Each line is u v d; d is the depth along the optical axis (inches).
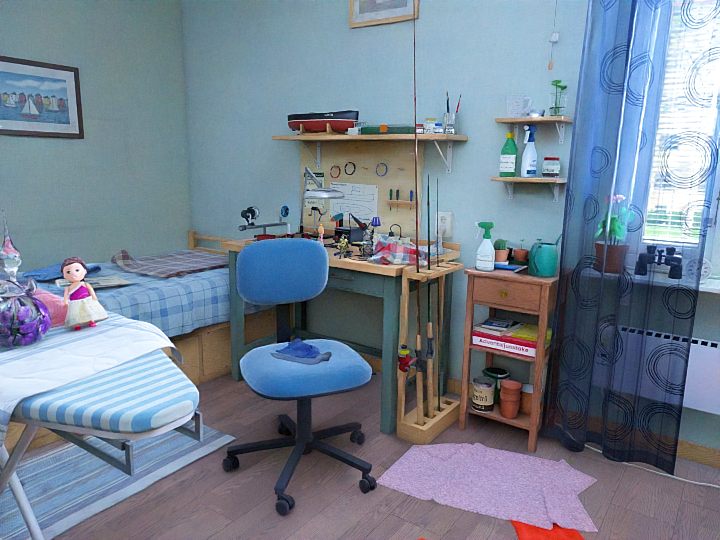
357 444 90.75
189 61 142.31
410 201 109.71
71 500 74.74
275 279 85.06
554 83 92.12
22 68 112.68
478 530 70.45
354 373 75.14
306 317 132.25
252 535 68.61
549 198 95.31
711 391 82.33
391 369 91.68
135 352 31.66
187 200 149.73
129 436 24.79
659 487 81.01
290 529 69.82
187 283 108.42
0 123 110.74
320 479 80.69
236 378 114.88
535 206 96.89
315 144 122.26
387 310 90.33
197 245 151.61
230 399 106.60
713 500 78.35
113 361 30.42
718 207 82.95
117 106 130.41
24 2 112.18
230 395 108.38
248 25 128.95
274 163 130.76
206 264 123.88
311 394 71.92
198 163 146.29
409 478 81.18
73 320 34.71
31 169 116.99
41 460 84.06
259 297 85.07
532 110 90.07
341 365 76.05
